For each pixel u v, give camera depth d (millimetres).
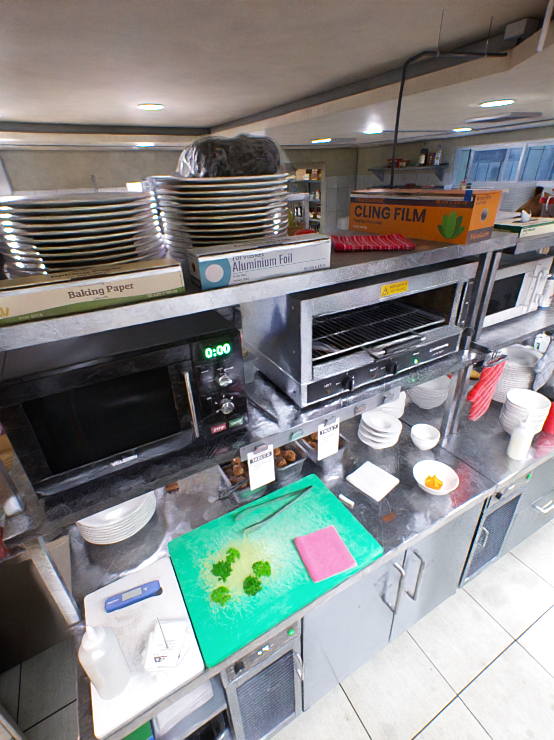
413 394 1825
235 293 800
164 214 970
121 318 704
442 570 1568
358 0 1185
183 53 1623
